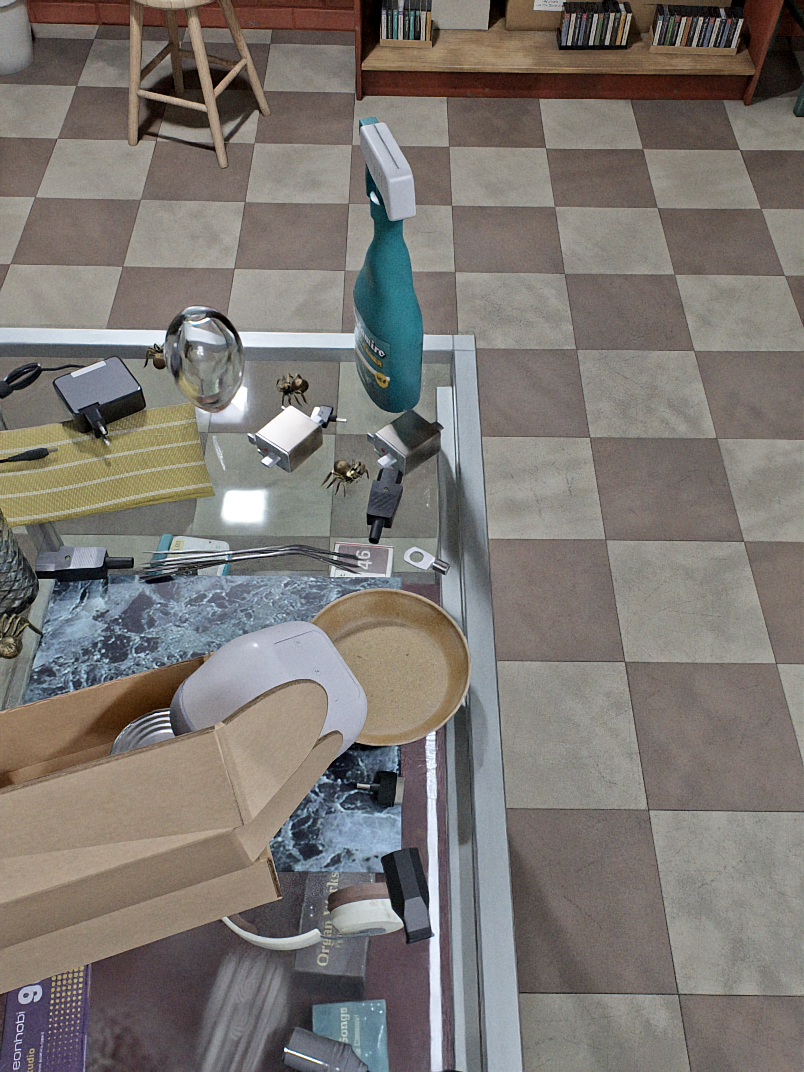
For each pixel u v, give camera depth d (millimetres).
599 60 3069
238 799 461
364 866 719
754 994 1554
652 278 2619
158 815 448
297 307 2524
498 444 2249
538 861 1672
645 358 2431
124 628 838
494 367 2403
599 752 1794
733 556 2069
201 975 1119
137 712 748
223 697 603
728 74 3059
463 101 3134
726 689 1877
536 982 1557
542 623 1959
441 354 1076
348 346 1101
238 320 2489
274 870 653
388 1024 1092
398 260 882
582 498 2156
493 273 2621
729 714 1846
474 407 1019
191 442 966
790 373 2408
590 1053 1499
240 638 619
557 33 3125
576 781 1759
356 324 969
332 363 2401
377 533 890
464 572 892
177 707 627
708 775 1771
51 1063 847
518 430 2277
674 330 2495
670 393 2358
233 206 2778
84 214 2740
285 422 950
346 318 2501
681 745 1806
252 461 2204
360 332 960
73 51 3268
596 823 1714
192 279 2582
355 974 1015
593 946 1591
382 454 957
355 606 837
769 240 2725
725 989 1557
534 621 1962
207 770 435
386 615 842
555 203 2815
